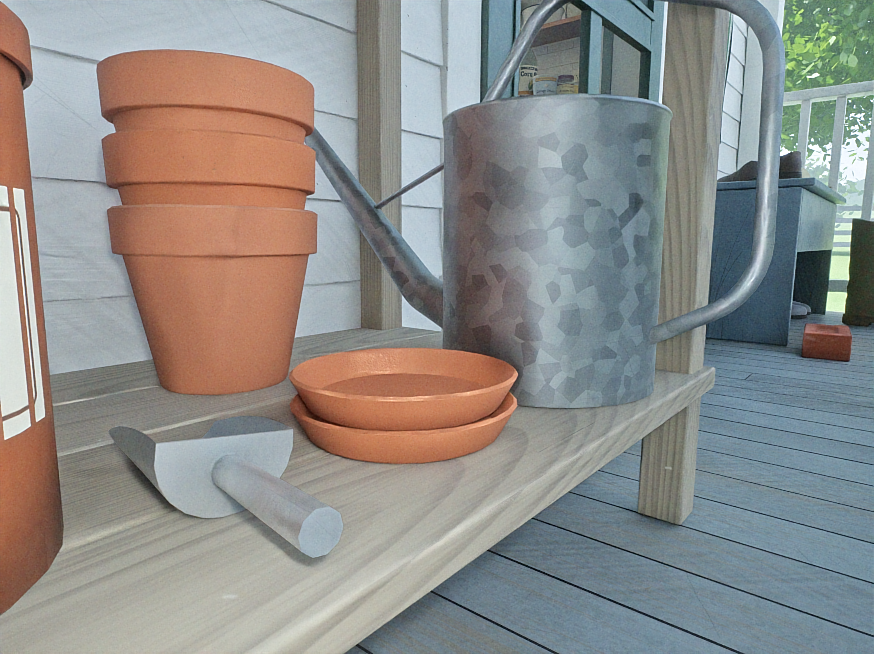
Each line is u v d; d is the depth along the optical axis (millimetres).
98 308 582
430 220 967
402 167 899
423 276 595
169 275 443
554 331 434
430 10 917
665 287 569
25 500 205
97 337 582
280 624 193
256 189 449
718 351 1540
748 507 634
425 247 959
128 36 576
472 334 467
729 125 2370
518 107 420
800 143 2384
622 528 585
